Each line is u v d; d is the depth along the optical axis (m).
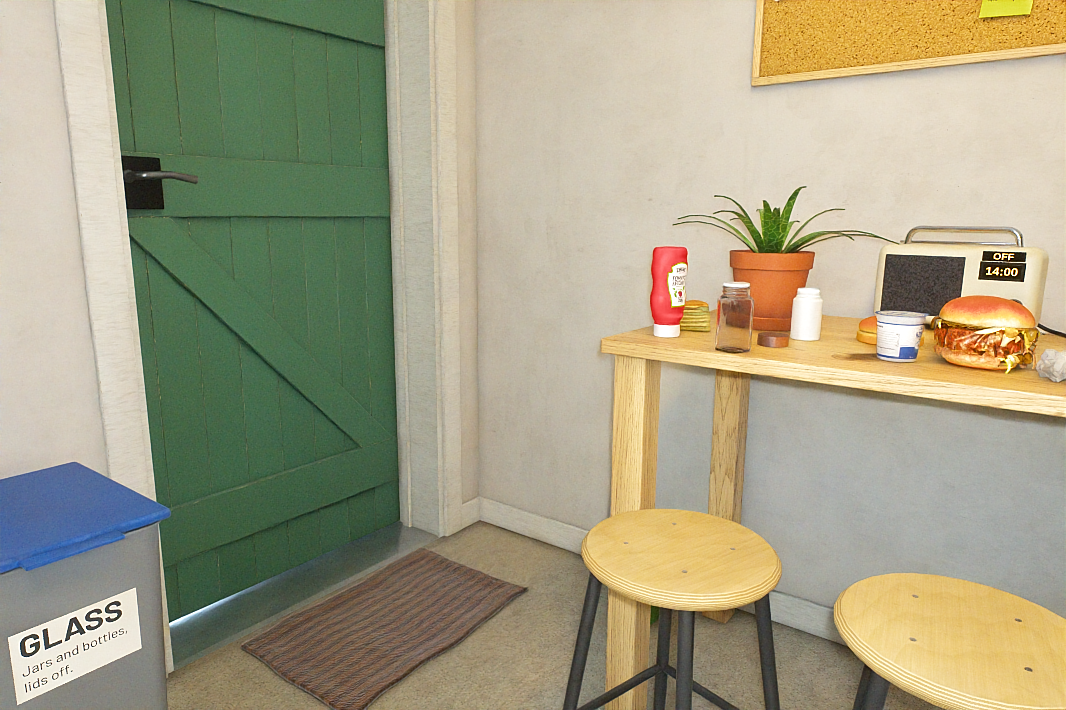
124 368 1.335
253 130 1.674
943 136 1.349
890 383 0.950
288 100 1.736
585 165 1.833
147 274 1.524
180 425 1.621
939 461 1.437
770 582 0.977
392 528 2.177
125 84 1.442
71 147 1.226
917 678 0.771
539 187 1.931
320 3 1.753
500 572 1.922
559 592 1.822
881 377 0.956
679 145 1.670
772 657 1.079
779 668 1.520
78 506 1.066
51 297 1.237
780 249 1.317
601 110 1.781
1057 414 0.844
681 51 1.633
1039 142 1.262
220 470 1.714
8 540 0.955
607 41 1.742
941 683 0.759
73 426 1.291
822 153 1.483
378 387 2.081
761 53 1.515
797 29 1.465
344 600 1.765
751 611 1.727
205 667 1.516
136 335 1.360
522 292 2.021
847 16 1.406
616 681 1.336
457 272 2.024
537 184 1.933
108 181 1.274
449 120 1.926
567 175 1.871
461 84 1.965
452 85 1.919
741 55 1.553
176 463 1.624
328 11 1.774
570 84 1.823
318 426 1.927
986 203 1.324
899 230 1.418
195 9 1.534
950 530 1.444
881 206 1.431
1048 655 0.808
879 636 0.843
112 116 1.280
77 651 0.992
